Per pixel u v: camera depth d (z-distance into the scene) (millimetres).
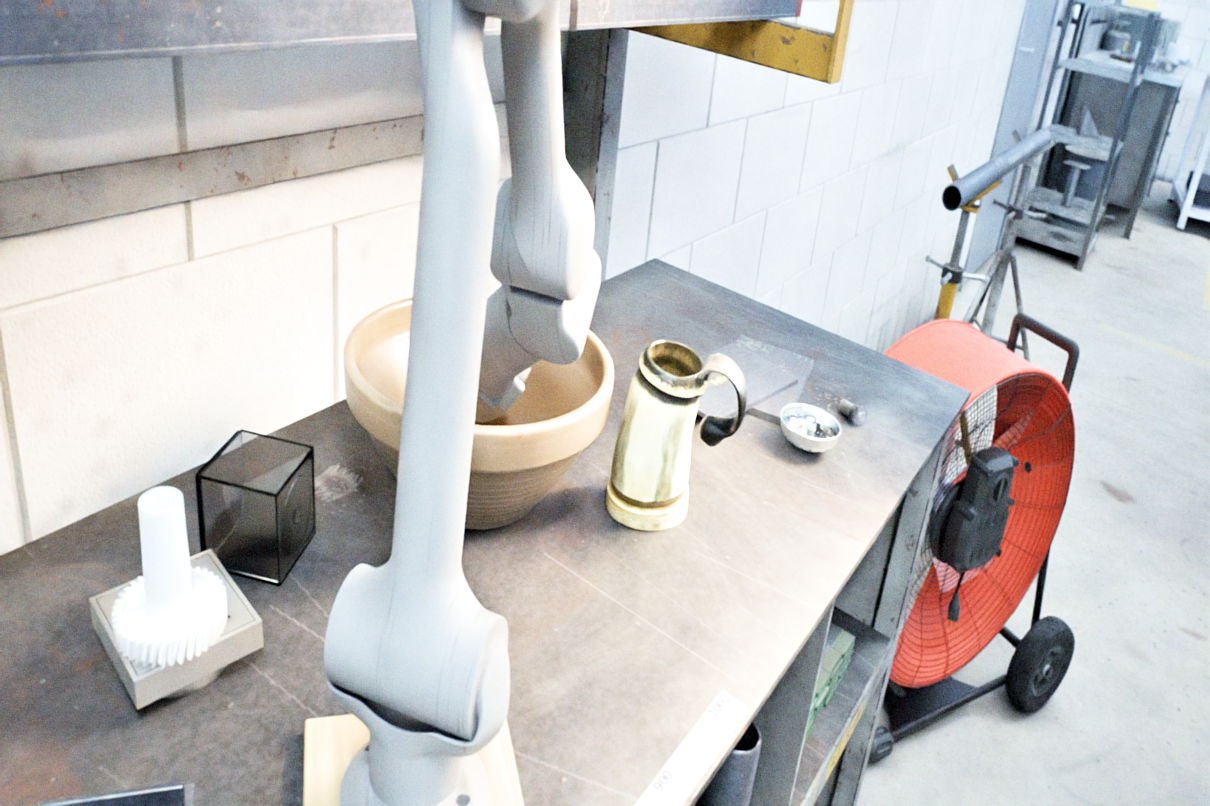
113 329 918
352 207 1144
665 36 1315
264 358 1090
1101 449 3517
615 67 1397
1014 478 2238
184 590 668
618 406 1163
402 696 553
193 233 966
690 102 1812
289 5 598
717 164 1988
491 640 560
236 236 1012
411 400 526
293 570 820
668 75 1711
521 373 865
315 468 957
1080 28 6186
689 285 1557
